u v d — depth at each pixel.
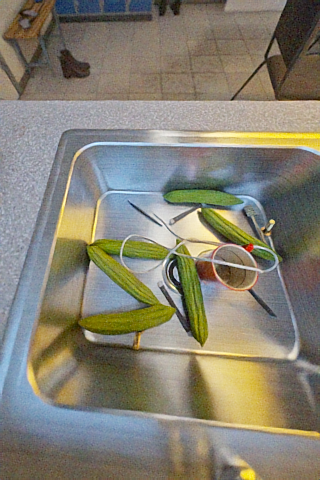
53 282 0.270
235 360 0.328
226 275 0.394
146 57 2.082
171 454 0.177
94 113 0.393
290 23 0.964
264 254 0.385
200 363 0.308
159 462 0.175
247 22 2.323
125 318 0.339
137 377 0.256
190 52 2.087
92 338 0.360
